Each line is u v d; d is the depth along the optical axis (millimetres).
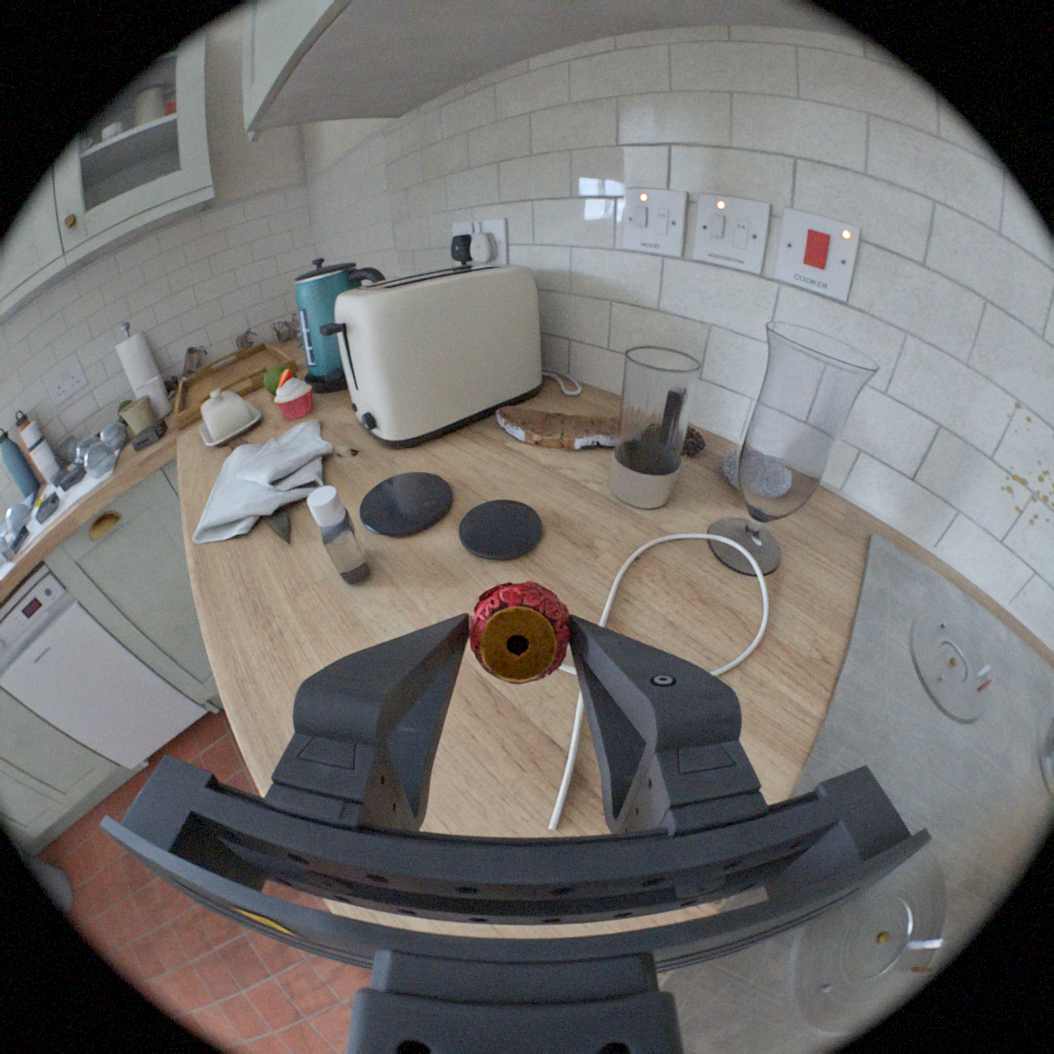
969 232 118
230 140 542
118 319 619
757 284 330
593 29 187
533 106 335
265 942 503
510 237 520
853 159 164
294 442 476
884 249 204
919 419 265
